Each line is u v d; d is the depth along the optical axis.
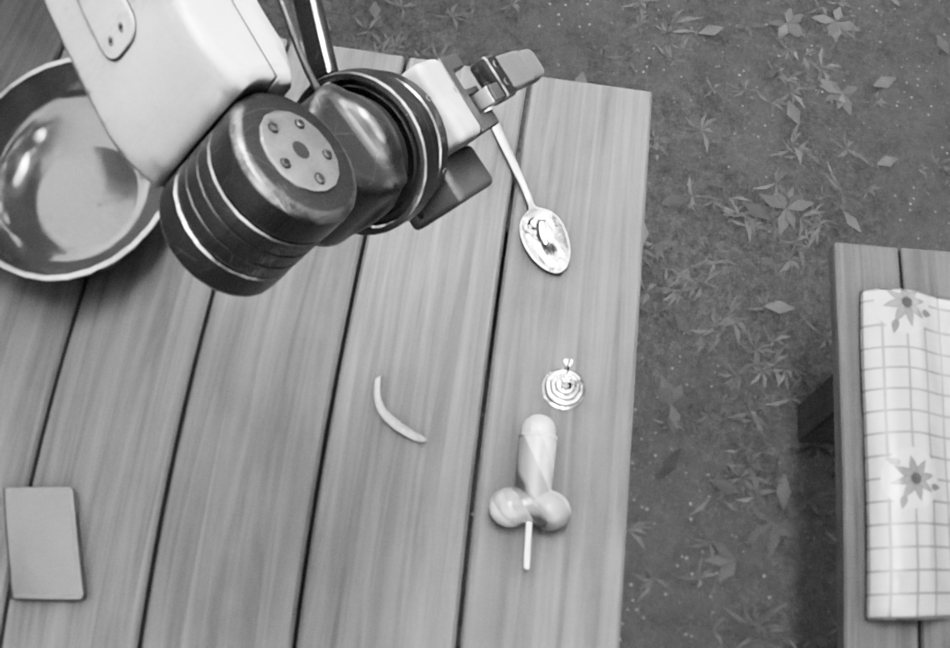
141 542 0.622
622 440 0.769
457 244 0.858
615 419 0.781
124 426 0.680
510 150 0.919
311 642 0.607
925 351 1.163
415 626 0.635
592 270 0.867
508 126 0.948
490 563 0.681
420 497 0.705
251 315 0.773
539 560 0.690
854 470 1.069
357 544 0.669
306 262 0.816
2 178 0.767
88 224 0.783
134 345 0.728
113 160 0.830
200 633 0.588
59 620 0.556
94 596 0.580
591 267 0.869
